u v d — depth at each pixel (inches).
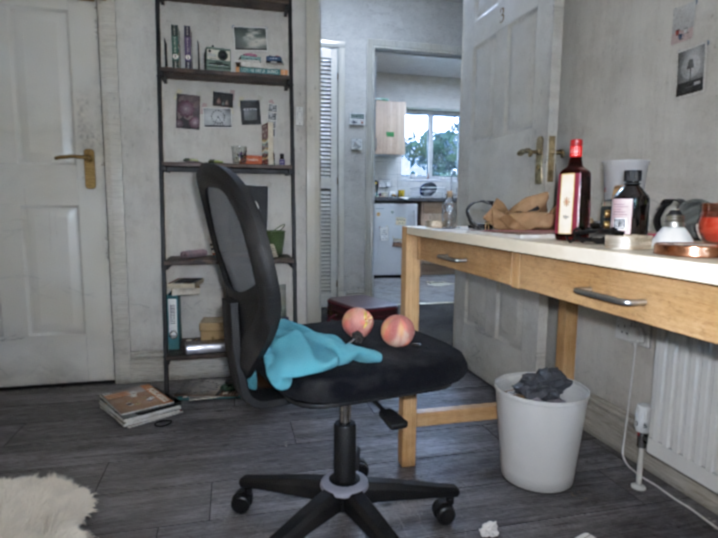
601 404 71.53
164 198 85.70
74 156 85.13
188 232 93.08
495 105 89.47
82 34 85.53
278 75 87.26
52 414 79.12
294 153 89.76
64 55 85.58
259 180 94.96
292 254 90.50
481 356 96.40
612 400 70.31
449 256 52.00
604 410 71.22
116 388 90.52
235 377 43.17
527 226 48.51
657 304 26.67
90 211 88.96
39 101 85.30
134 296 92.18
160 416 77.81
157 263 92.44
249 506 54.14
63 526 48.62
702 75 55.80
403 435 63.48
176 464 64.25
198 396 85.91
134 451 67.53
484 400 86.48
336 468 49.22
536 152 76.40
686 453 52.38
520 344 83.89
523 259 38.83
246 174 94.29
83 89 86.51
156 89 89.06
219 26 90.27
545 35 74.90
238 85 92.16
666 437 54.77
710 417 49.65
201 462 64.81
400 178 253.43
